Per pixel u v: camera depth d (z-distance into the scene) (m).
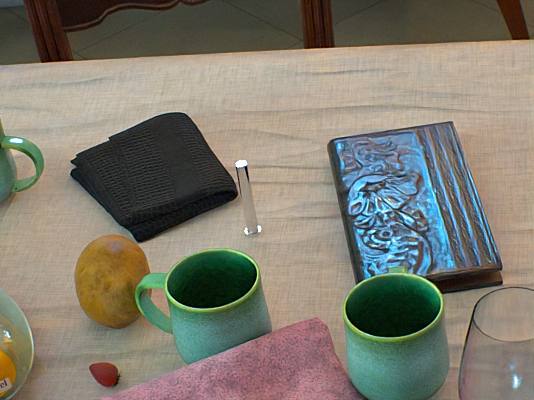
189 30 3.292
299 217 1.385
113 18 3.395
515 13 2.894
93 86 1.616
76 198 1.463
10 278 1.364
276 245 1.353
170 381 1.149
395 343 1.088
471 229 1.295
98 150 1.498
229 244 1.364
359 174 1.391
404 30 3.160
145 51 3.236
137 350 1.252
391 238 1.300
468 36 3.102
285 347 1.168
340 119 1.513
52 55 1.936
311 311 1.266
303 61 1.590
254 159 1.479
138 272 1.263
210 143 1.513
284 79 1.573
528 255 1.290
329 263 1.319
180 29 3.302
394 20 3.204
